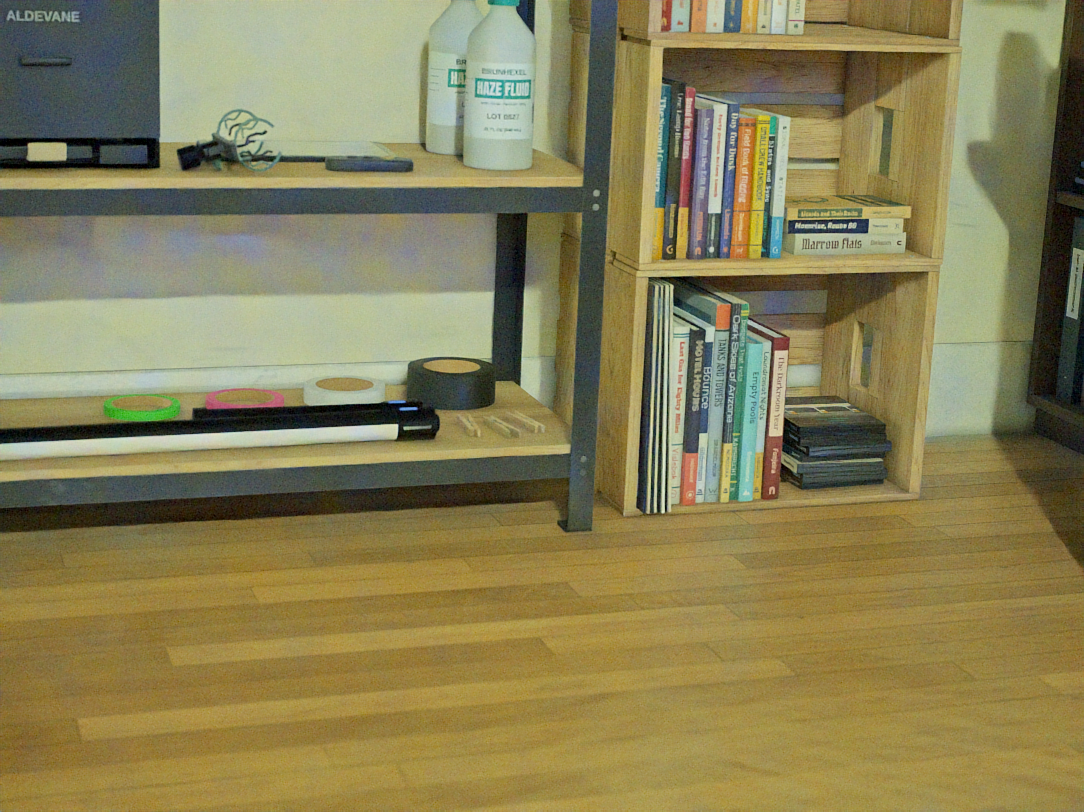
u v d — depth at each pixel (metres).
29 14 2.253
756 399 2.673
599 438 2.718
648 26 2.482
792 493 2.753
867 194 2.867
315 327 2.780
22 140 2.463
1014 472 2.944
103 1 2.282
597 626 2.228
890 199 2.801
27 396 2.655
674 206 2.579
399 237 2.787
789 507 2.717
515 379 2.861
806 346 3.008
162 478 2.373
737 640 2.203
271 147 2.549
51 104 2.287
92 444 2.372
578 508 2.560
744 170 2.602
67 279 2.652
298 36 2.671
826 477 2.773
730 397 2.660
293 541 2.480
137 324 2.698
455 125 2.607
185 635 2.147
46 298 2.649
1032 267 3.137
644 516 2.647
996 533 2.639
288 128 2.698
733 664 2.131
